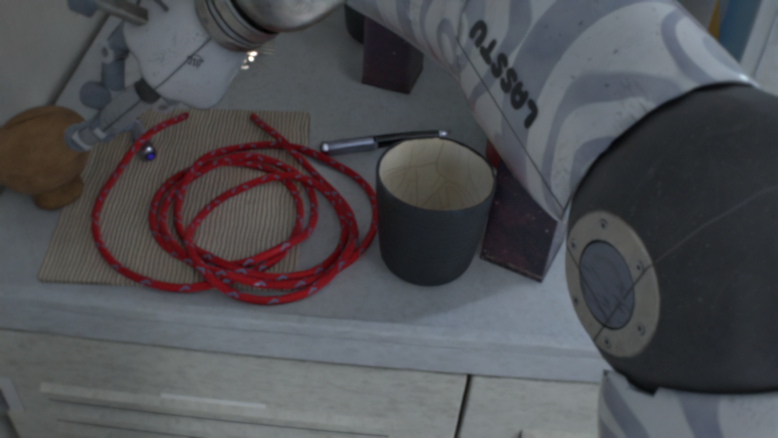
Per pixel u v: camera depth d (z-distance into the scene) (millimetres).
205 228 674
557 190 244
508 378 626
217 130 771
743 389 204
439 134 775
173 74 527
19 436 797
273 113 794
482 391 635
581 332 617
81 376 664
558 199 244
